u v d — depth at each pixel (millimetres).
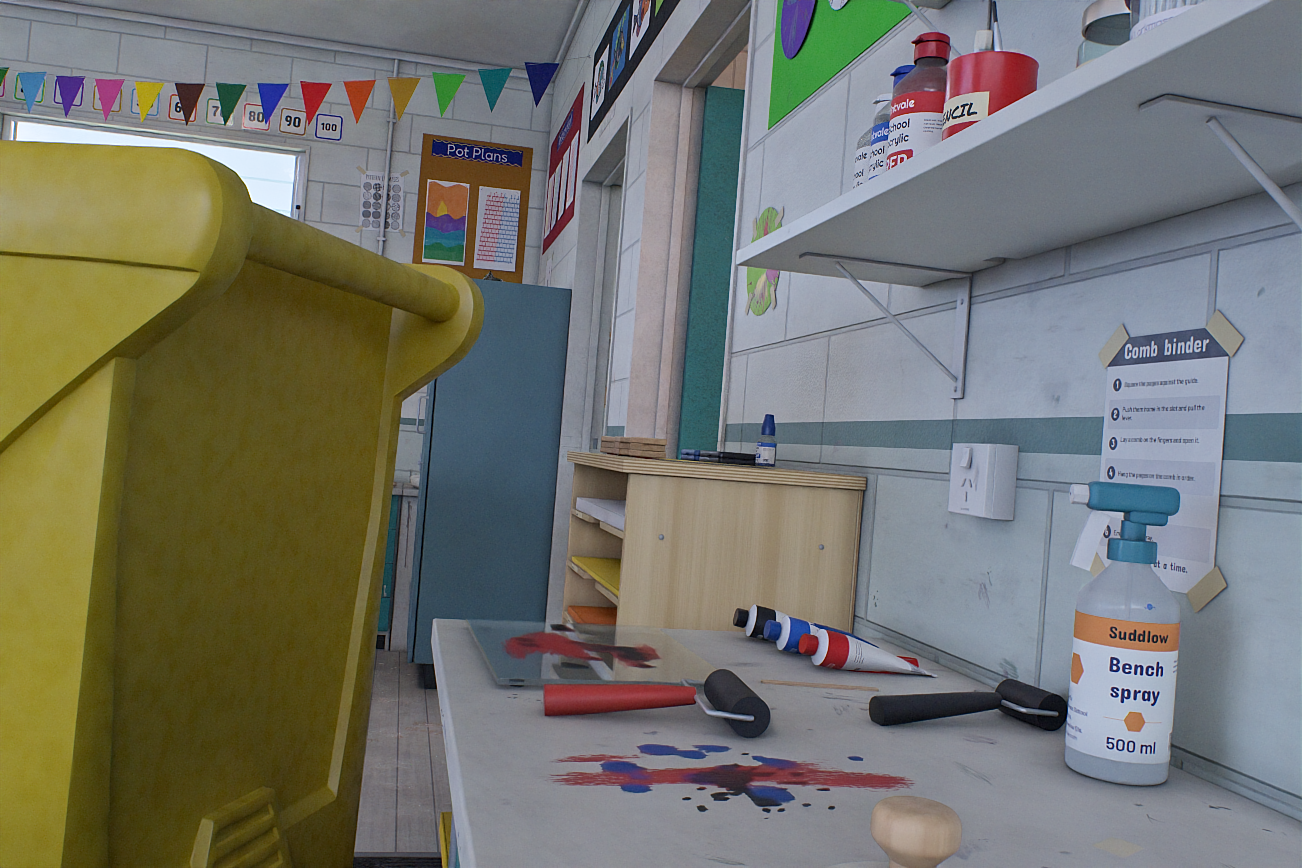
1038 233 1008
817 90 1777
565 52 5205
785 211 1886
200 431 1426
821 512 1458
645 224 3062
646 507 1407
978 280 1218
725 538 1429
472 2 4788
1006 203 907
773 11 2046
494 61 5523
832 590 1461
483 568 4306
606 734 815
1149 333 926
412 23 5091
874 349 1477
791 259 1239
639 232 3129
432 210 5536
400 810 2883
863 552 1459
